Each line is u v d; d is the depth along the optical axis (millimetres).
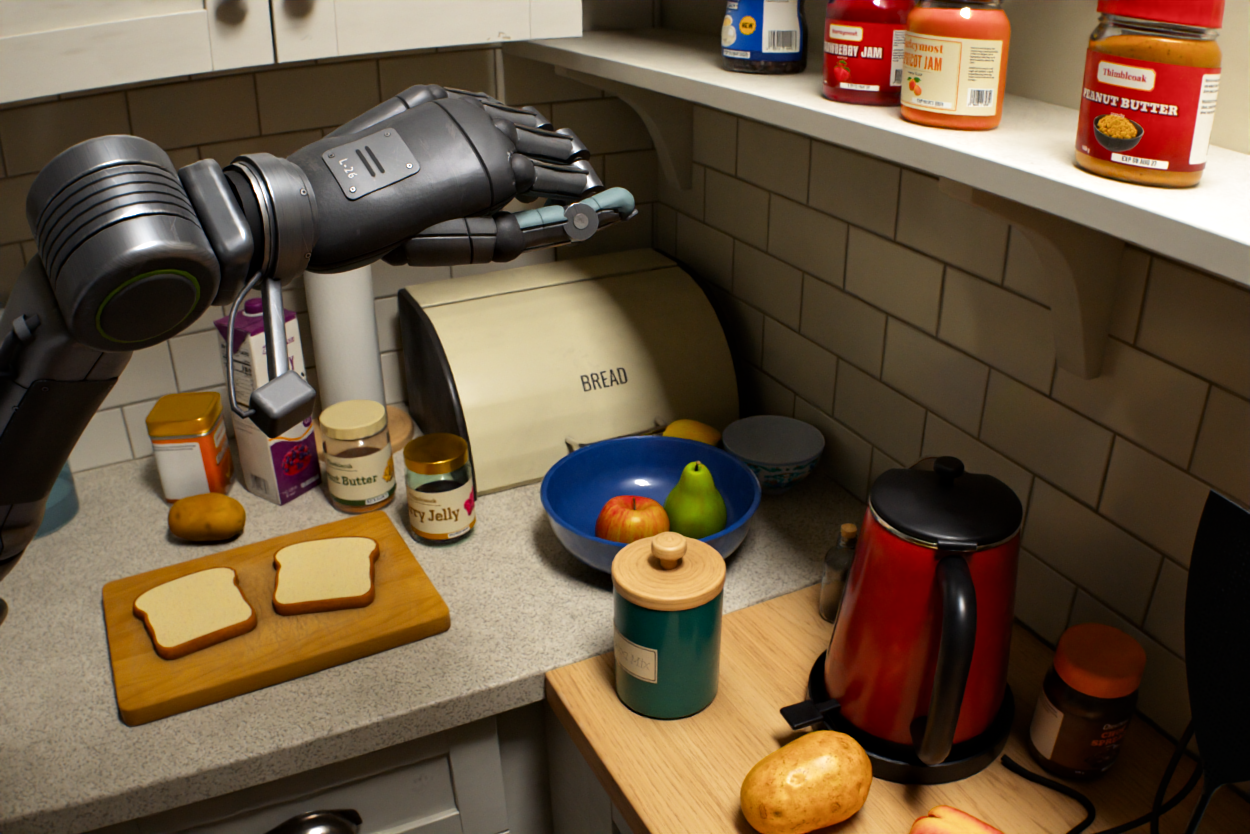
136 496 1174
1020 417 910
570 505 1106
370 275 1215
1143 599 815
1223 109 656
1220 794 747
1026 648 928
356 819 914
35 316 406
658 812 759
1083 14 745
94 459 1229
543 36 968
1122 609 839
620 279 1324
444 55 1231
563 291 1285
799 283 1189
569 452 1211
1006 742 817
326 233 463
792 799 701
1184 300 719
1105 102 522
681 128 1321
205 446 1124
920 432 1048
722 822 749
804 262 1171
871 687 775
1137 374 777
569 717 868
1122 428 803
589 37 1207
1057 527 894
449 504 1060
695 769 800
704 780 789
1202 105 502
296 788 869
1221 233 447
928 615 731
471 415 1153
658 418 1244
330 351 1215
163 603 927
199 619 907
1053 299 788
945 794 768
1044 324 859
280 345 437
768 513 1150
